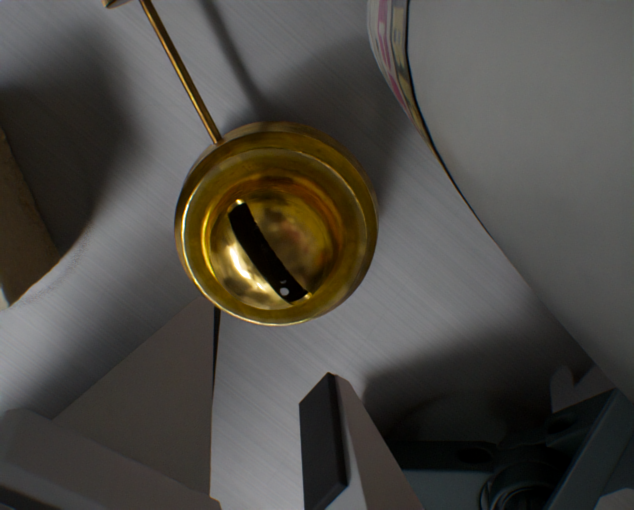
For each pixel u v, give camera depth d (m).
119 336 0.256
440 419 0.264
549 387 0.260
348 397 0.163
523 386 0.260
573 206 0.067
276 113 0.234
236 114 0.234
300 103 0.233
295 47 0.228
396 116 0.234
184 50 0.229
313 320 0.254
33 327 0.256
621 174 0.061
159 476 0.101
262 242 0.203
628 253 0.065
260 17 0.226
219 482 0.272
